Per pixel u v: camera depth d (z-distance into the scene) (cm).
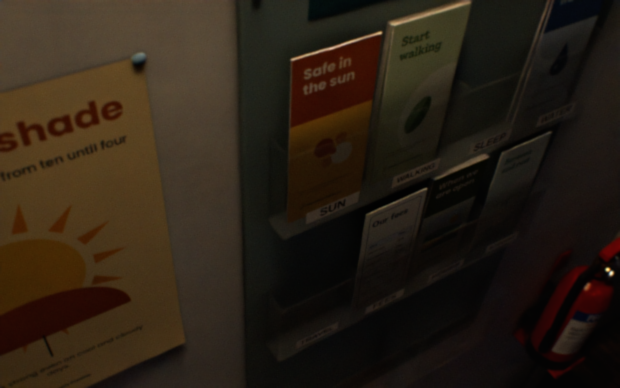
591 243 144.5
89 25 47.2
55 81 48.6
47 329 66.4
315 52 57.7
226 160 64.3
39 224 56.8
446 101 73.7
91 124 52.8
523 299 145.0
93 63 49.4
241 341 89.8
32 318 64.2
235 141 63.2
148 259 67.6
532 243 124.9
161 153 59.1
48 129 51.0
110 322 71.2
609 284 133.1
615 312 229.7
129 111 53.9
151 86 53.7
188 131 59.1
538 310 151.9
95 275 64.9
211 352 87.4
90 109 51.8
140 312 72.9
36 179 53.5
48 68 47.8
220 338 86.2
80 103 51.0
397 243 88.7
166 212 64.6
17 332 64.4
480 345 150.7
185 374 87.6
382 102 67.8
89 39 48.0
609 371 222.3
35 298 62.6
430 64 68.0
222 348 88.3
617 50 92.2
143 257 67.0
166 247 67.9
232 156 64.4
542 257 133.3
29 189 53.8
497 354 163.5
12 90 47.2
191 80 55.5
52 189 55.0
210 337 84.7
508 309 144.0
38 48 46.3
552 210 119.1
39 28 45.4
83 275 64.0
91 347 72.3
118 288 68.1
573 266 148.7
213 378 92.5
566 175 111.9
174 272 71.4
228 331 86.1
